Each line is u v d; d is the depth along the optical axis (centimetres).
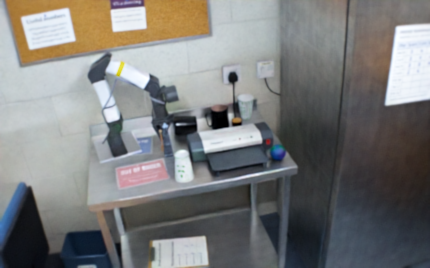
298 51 172.4
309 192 187.6
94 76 163.8
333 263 180.8
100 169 172.5
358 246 178.7
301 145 188.7
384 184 161.7
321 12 143.7
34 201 168.6
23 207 155.4
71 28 170.0
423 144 155.5
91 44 175.7
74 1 164.7
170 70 191.2
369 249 182.1
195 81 196.7
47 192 210.0
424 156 159.1
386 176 159.5
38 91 181.9
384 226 175.9
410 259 195.7
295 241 219.1
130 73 167.6
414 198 171.2
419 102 144.0
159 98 175.2
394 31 126.6
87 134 198.4
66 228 224.5
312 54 158.9
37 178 204.5
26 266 153.9
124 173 168.6
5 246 135.5
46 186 208.0
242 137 172.8
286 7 175.8
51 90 183.2
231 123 198.8
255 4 183.5
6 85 176.9
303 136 184.3
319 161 170.4
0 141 189.8
